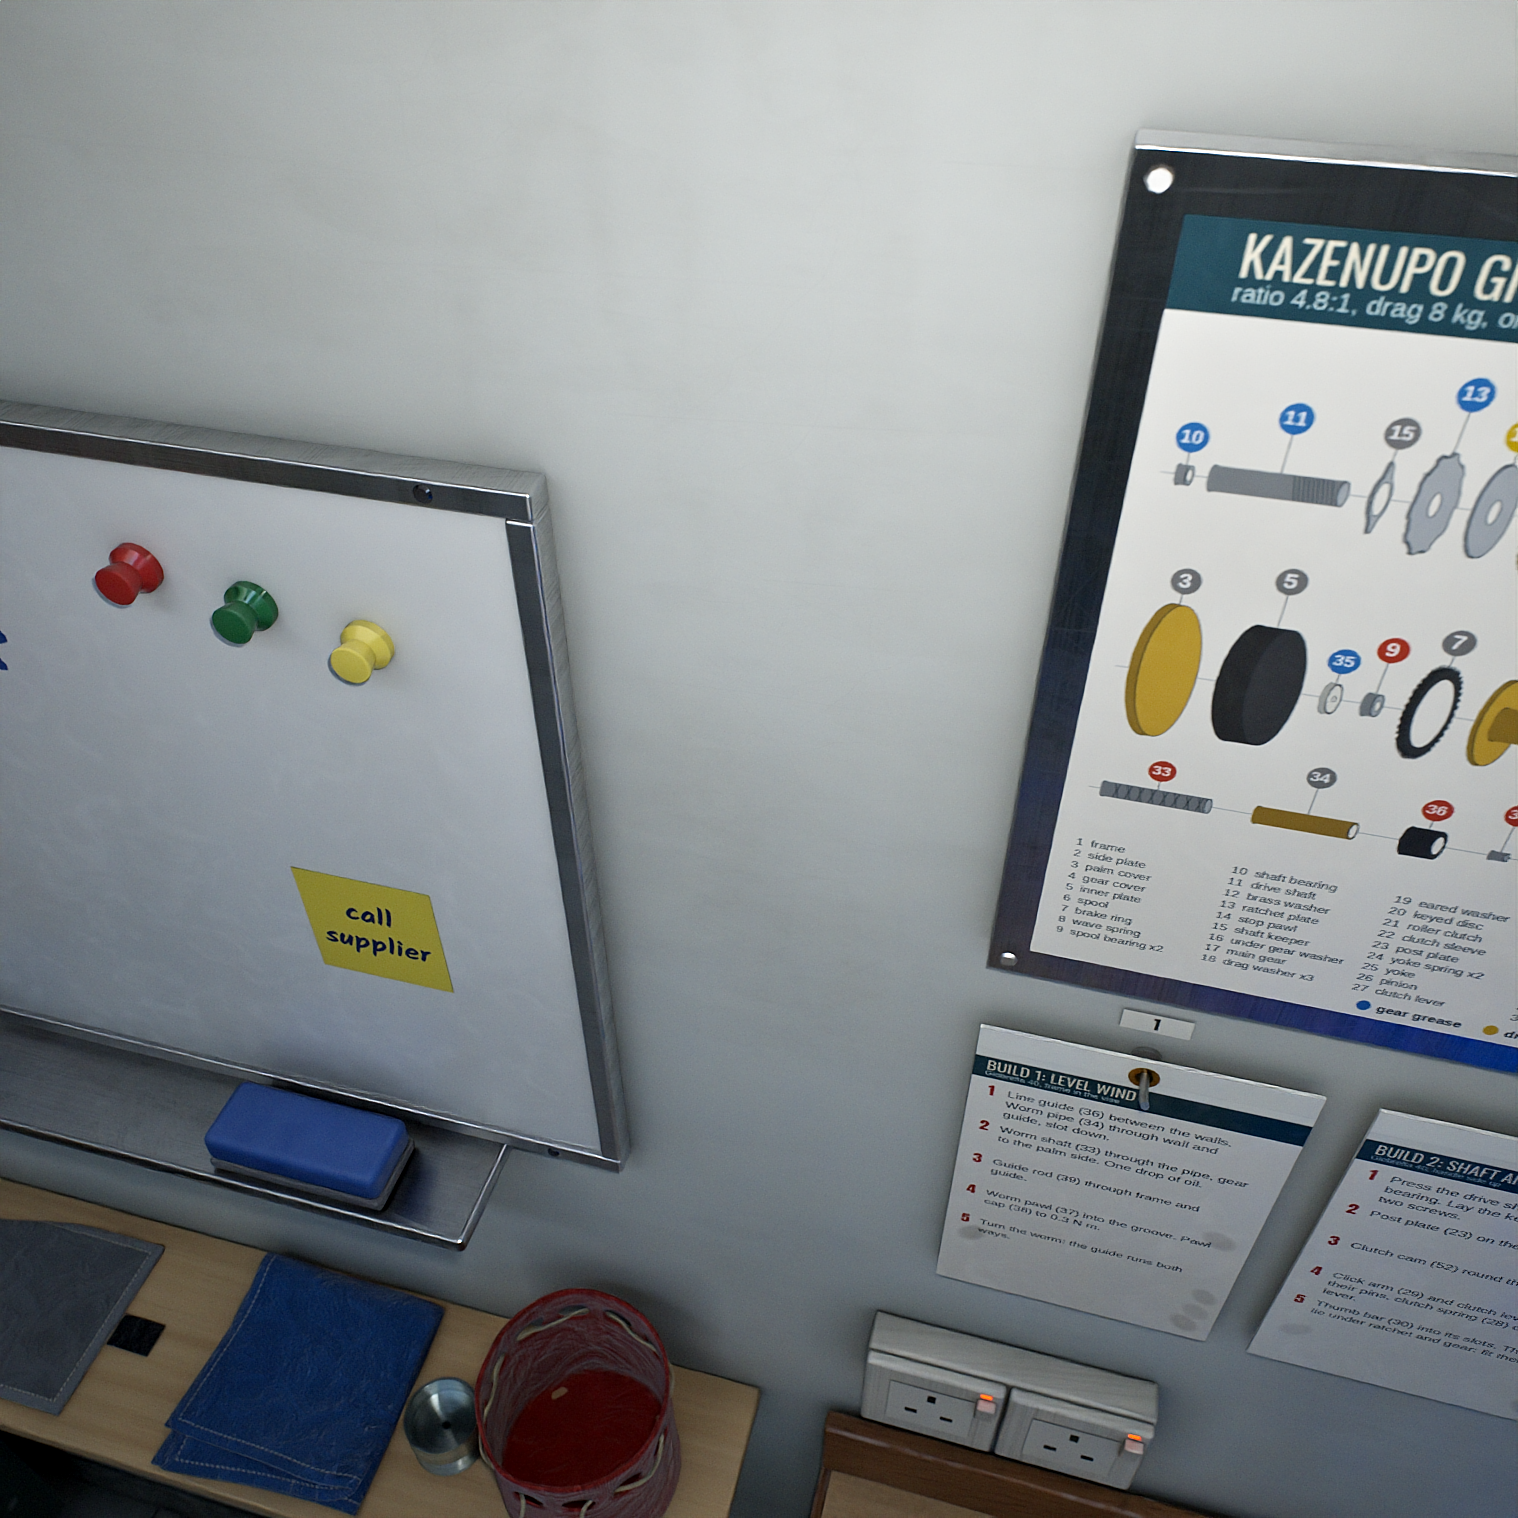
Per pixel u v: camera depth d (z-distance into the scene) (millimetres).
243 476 485
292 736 582
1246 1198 619
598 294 418
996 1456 892
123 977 768
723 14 354
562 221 405
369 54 387
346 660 516
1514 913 462
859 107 360
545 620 492
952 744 500
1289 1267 667
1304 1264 642
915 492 434
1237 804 463
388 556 497
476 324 436
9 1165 1047
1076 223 365
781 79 361
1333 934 491
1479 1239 593
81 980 784
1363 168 324
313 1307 964
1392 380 355
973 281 383
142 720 603
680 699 523
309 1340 952
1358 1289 644
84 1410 928
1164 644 428
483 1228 890
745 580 476
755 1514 1114
